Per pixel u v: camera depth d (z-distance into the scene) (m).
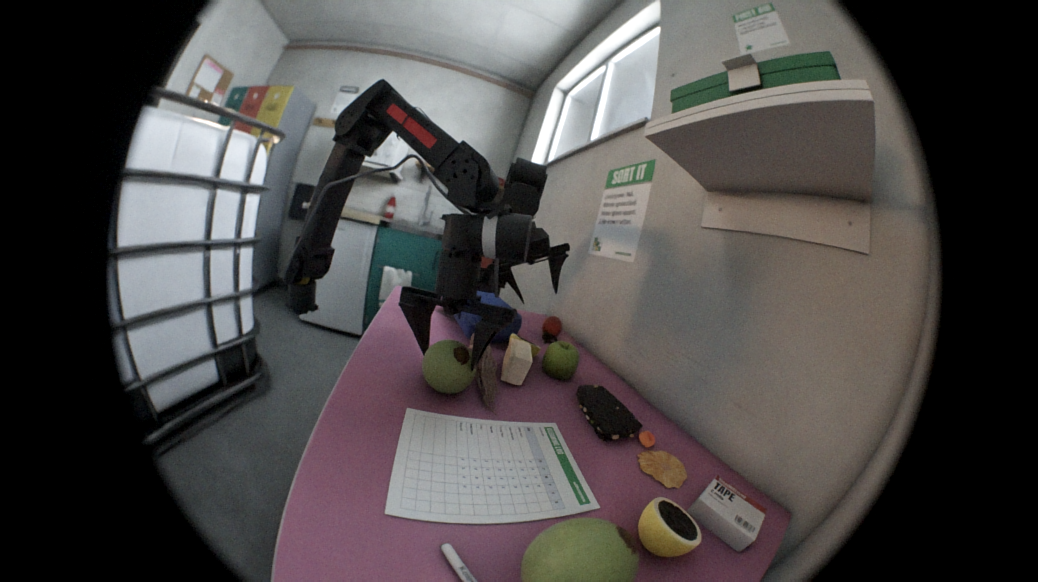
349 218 1.366
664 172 0.518
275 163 1.151
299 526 0.058
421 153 0.283
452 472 0.185
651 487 0.201
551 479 0.206
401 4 0.927
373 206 1.818
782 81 0.109
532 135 1.733
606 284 0.657
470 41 1.426
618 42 0.877
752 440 0.211
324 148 1.525
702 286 0.387
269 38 0.637
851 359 0.103
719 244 0.365
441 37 1.378
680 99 0.264
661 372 0.427
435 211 2.021
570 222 0.919
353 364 0.289
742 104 0.157
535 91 2.053
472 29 1.272
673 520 0.118
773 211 0.259
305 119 1.307
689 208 0.440
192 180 0.205
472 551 0.106
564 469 0.224
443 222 2.067
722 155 0.260
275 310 1.256
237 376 0.517
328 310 1.363
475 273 0.303
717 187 0.357
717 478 0.177
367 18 1.005
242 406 0.475
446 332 0.516
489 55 1.602
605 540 0.082
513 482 0.192
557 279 0.477
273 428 0.514
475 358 0.295
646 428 0.331
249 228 0.535
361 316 1.461
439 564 0.086
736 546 0.076
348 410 0.207
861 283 0.106
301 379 0.865
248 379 0.540
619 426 0.301
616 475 0.222
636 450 0.273
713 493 0.153
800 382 0.175
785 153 0.167
